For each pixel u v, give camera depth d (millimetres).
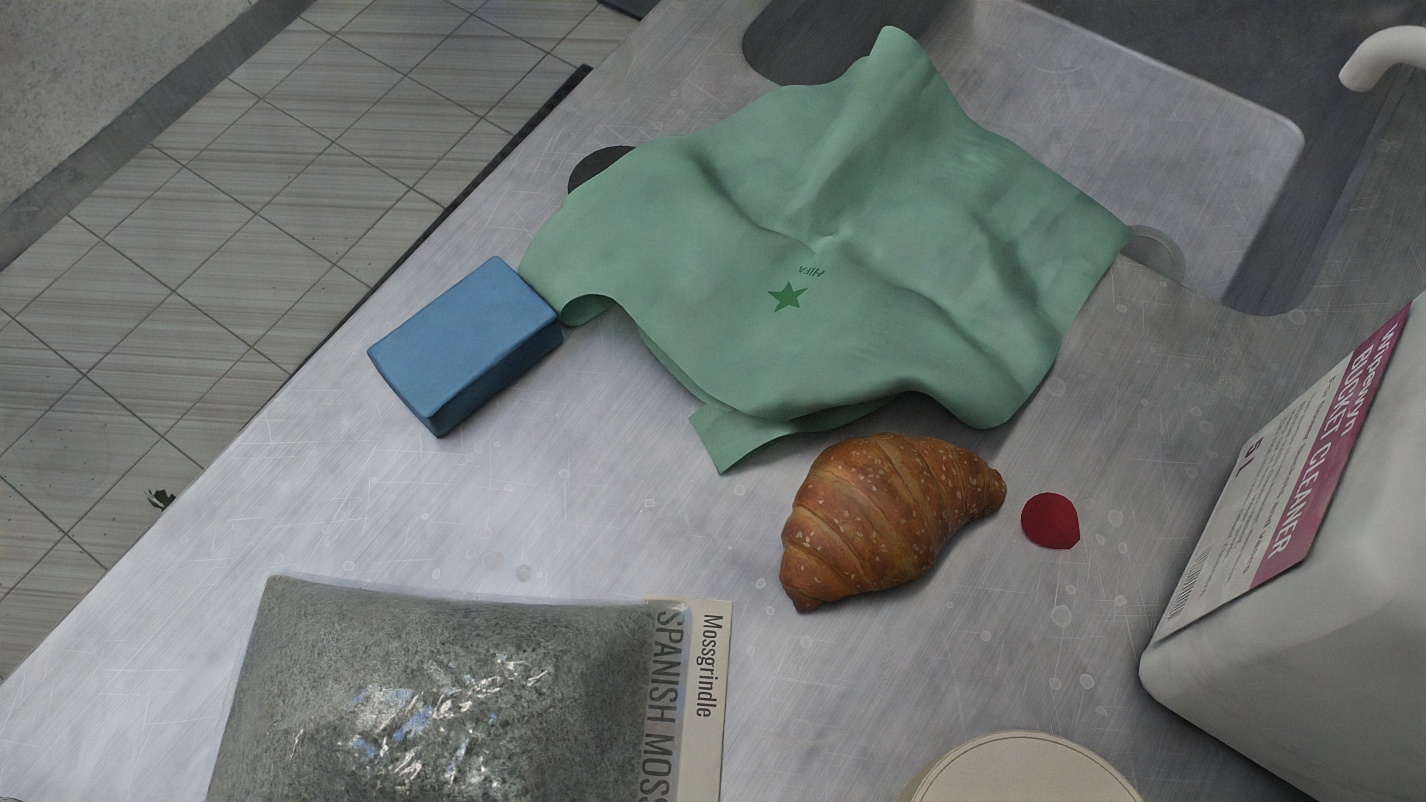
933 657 528
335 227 1758
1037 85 1117
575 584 551
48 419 1598
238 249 1742
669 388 606
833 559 515
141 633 545
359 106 1889
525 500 575
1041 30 1156
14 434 1587
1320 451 418
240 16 1886
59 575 1476
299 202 1786
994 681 521
